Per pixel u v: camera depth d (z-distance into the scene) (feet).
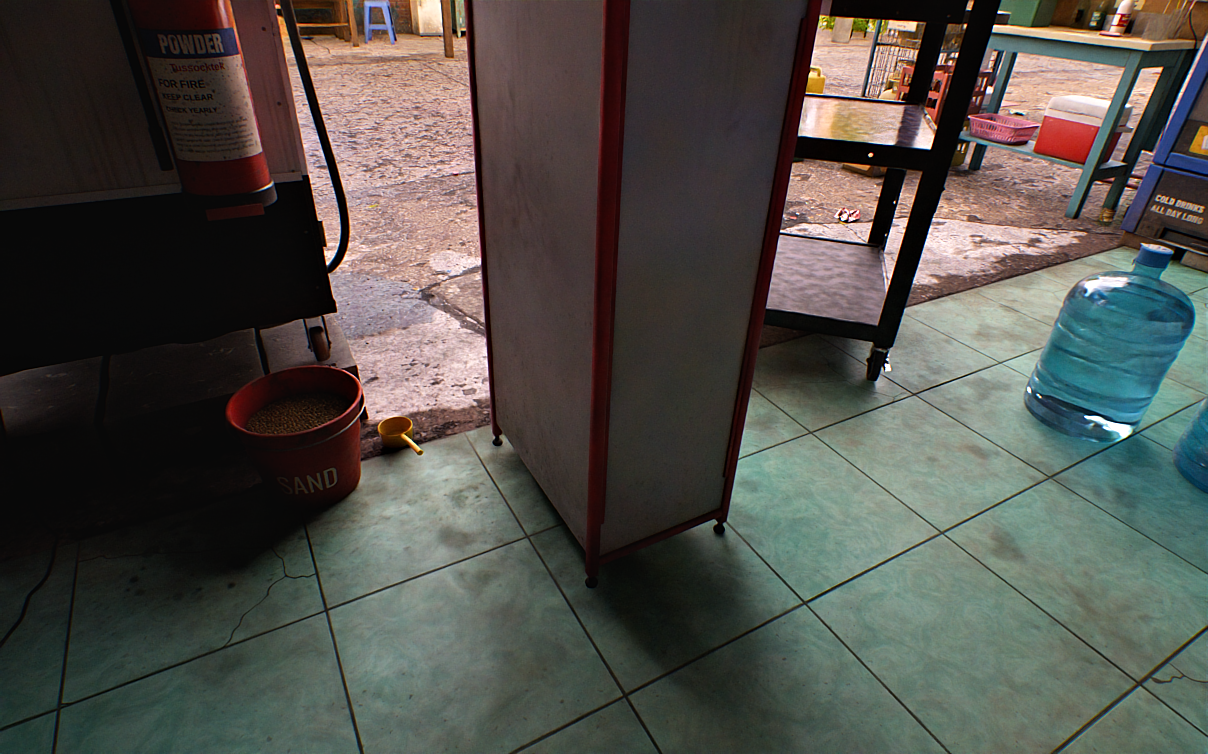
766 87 3.078
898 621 4.121
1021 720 3.608
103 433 4.778
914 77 6.858
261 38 4.038
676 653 3.875
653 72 2.763
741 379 3.993
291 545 4.455
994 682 3.794
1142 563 4.603
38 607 3.976
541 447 4.477
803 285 6.773
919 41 16.861
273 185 4.101
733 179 3.244
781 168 3.343
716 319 3.659
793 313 6.196
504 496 4.933
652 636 3.965
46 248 4.015
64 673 3.635
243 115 3.756
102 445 4.734
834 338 7.185
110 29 3.685
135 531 4.507
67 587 4.104
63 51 3.635
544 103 3.242
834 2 5.027
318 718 3.473
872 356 6.548
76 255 4.105
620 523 4.113
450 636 3.914
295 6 26.098
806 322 6.200
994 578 4.441
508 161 3.815
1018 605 4.260
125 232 4.173
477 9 3.695
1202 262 9.178
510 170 3.820
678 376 3.729
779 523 4.799
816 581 4.363
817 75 16.882
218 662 3.719
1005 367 6.800
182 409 4.876
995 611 4.213
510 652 3.840
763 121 3.164
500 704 3.574
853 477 5.258
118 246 4.190
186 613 3.979
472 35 3.841
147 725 3.409
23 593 4.055
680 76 2.833
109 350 4.447
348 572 4.282
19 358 4.218
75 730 3.374
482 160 4.184
